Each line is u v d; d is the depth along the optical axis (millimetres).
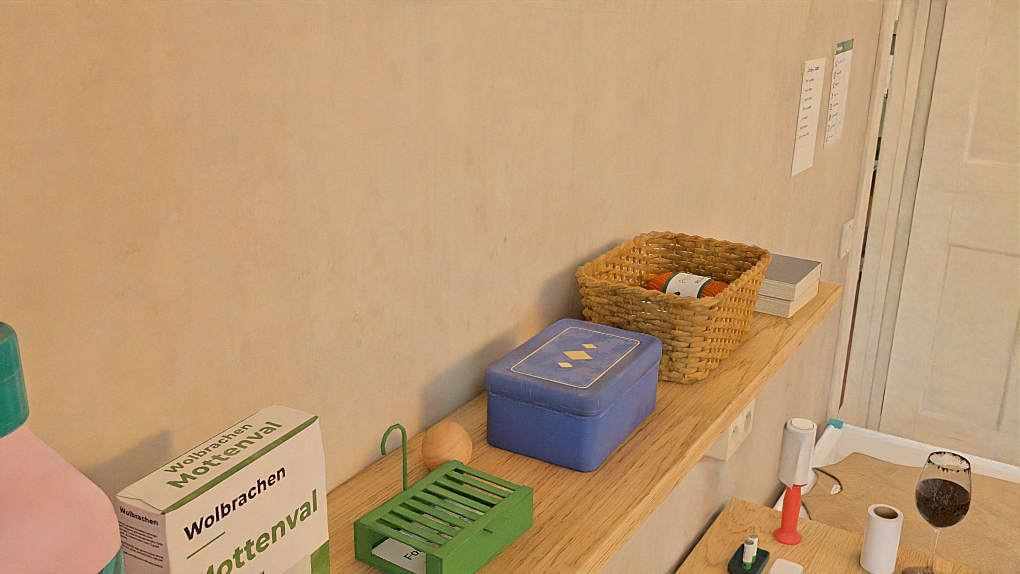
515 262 971
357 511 749
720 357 1032
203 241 618
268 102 644
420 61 777
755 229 1673
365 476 799
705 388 976
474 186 879
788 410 2158
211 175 613
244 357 669
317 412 748
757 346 1084
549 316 1058
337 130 707
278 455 539
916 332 3252
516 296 985
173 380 618
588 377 828
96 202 546
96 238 550
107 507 429
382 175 762
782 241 1843
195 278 618
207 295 629
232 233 638
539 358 865
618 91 1102
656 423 901
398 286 808
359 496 770
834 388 2524
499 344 974
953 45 2966
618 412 839
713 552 1640
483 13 840
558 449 816
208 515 495
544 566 687
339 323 750
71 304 544
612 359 866
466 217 878
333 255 729
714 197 1456
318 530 586
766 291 1178
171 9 565
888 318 3335
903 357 3297
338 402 768
